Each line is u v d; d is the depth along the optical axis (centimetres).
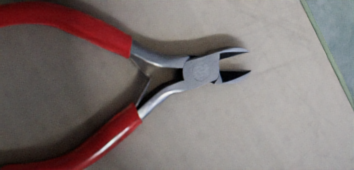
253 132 21.4
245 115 21.2
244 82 21.0
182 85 18.9
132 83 18.6
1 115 16.0
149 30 18.8
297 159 22.7
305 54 22.4
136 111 17.9
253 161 21.5
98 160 18.1
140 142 18.9
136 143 18.8
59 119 17.2
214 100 20.4
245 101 21.1
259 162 21.7
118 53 17.6
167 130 19.4
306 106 22.7
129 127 17.8
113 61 18.1
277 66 21.8
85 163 17.0
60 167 16.5
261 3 21.1
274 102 21.8
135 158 18.8
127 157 18.7
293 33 22.0
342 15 114.2
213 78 19.5
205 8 19.9
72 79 17.4
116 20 18.1
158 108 19.2
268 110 21.7
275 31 21.6
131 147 18.7
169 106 19.4
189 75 19.0
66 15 16.4
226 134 20.8
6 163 16.2
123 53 17.6
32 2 15.9
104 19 17.8
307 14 22.4
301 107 22.6
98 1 17.7
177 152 19.7
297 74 22.3
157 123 19.2
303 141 22.8
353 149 24.3
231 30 20.5
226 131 20.8
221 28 20.3
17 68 16.3
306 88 22.6
